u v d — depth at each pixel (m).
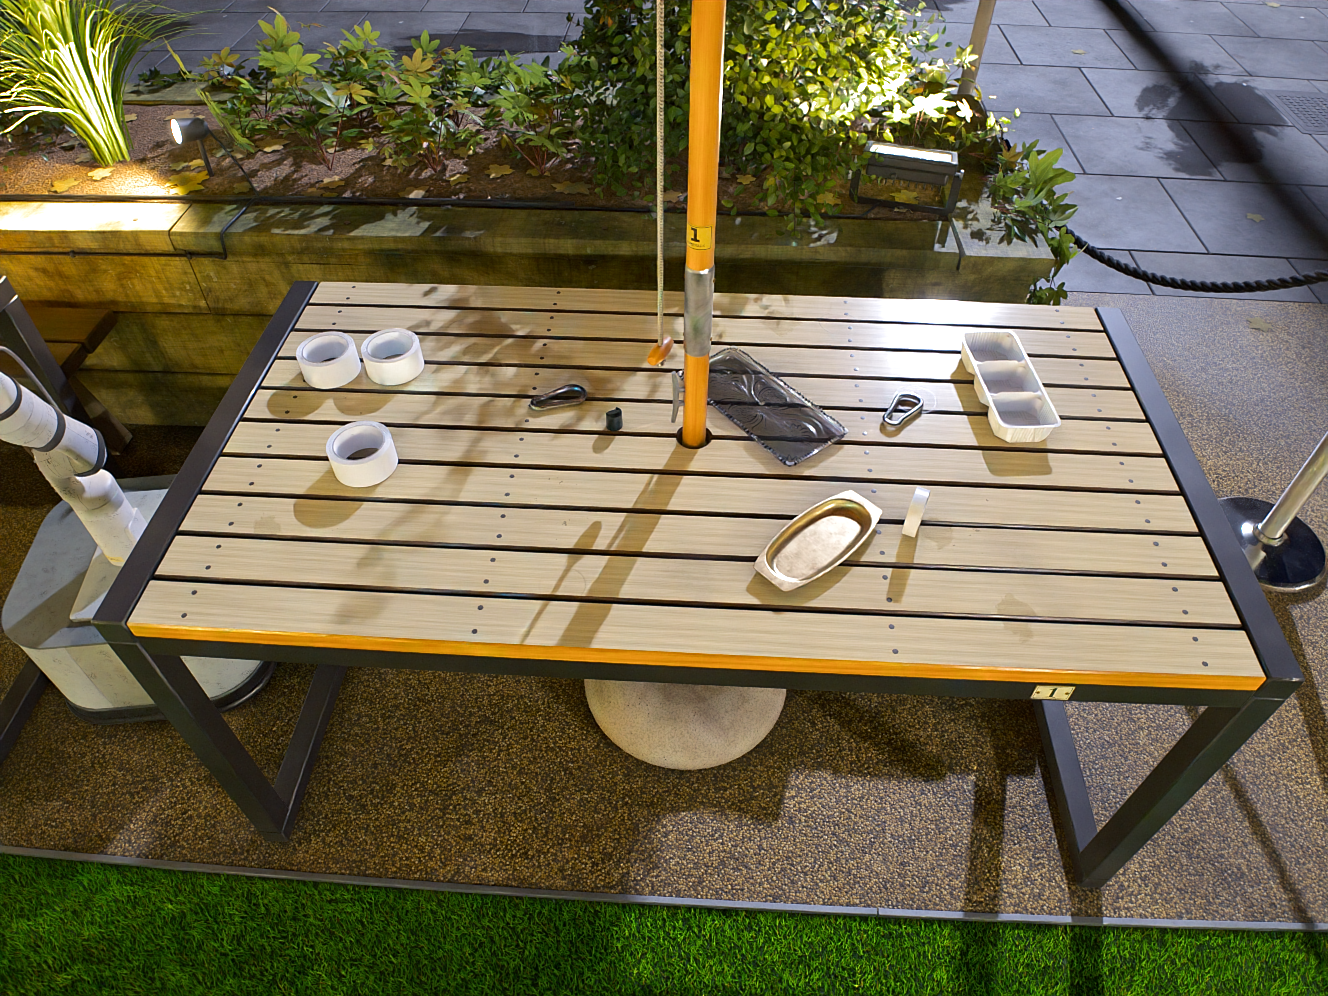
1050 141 3.885
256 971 1.587
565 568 1.267
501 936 1.634
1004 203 2.174
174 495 1.366
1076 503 1.353
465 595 1.244
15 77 2.286
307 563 1.273
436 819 1.778
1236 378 2.743
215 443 1.447
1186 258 3.227
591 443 1.445
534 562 1.275
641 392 1.534
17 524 2.326
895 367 1.581
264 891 1.684
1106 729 1.911
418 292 1.746
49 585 1.807
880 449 1.435
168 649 1.247
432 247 2.082
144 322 2.323
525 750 1.884
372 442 1.428
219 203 2.208
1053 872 1.700
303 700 1.965
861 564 1.276
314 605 1.222
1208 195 3.562
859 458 1.420
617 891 1.681
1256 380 2.737
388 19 4.969
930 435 1.457
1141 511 1.341
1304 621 2.103
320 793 1.815
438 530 1.317
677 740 1.813
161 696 1.340
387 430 1.394
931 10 5.063
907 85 2.325
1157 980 1.567
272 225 2.109
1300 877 1.683
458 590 1.241
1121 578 1.252
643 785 1.830
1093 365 1.586
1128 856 1.560
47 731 1.906
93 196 2.216
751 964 1.596
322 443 1.447
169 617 1.207
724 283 2.137
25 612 1.759
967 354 1.558
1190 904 1.653
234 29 4.898
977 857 1.722
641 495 1.366
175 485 1.381
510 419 1.486
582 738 1.903
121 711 1.887
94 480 1.713
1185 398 2.675
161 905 1.658
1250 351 2.840
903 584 1.246
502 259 2.124
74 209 2.175
